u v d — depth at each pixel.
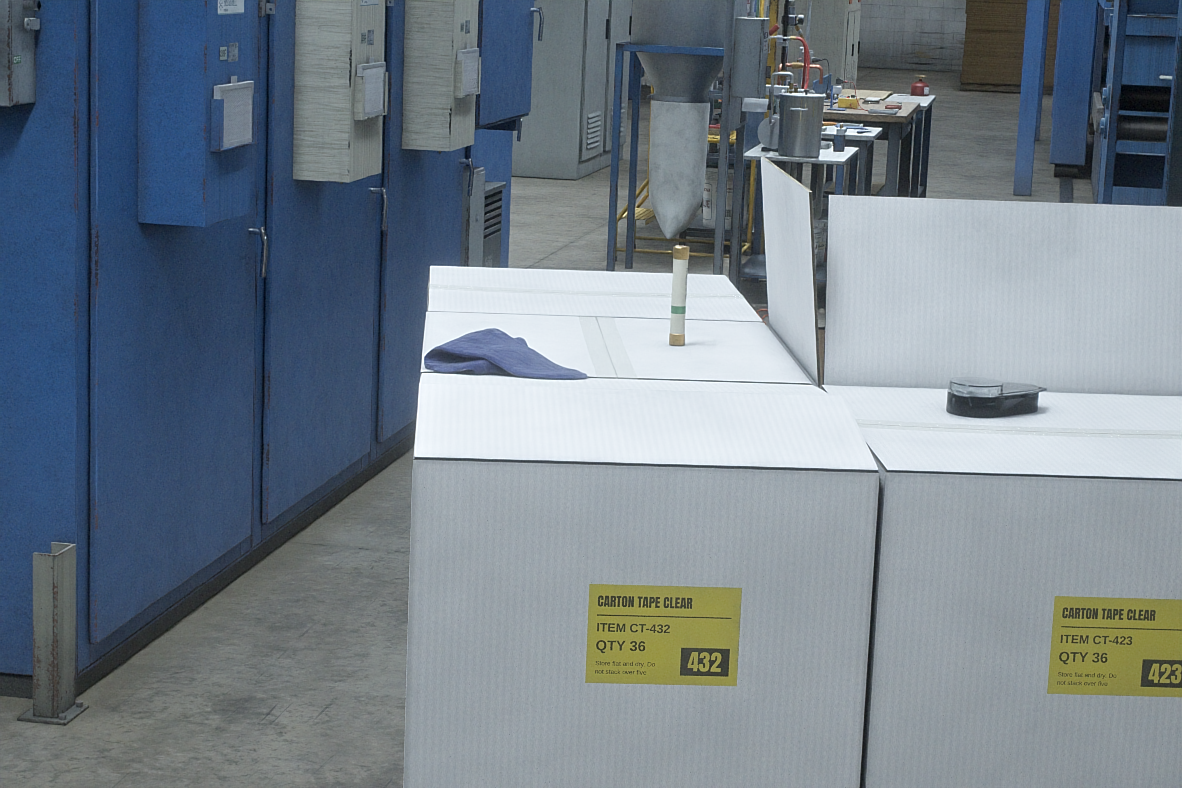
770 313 3.264
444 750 2.411
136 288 5.866
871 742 2.436
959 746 2.440
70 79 5.472
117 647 5.989
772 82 12.561
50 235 5.548
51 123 5.499
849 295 2.846
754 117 12.918
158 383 6.061
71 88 5.476
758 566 2.392
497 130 11.238
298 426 7.247
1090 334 2.863
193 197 5.804
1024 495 2.395
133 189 5.799
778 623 2.404
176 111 5.774
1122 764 2.452
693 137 13.242
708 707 2.416
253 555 7.057
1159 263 2.869
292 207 7.030
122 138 5.707
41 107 5.497
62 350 5.592
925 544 2.399
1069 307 2.862
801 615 2.404
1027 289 2.859
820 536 2.390
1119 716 2.441
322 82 6.943
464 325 3.162
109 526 5.810
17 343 5.611
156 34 5.749
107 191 5.640
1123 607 2.420
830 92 15.511
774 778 2.435
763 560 2.391
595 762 2.421
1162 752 2.451
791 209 2.965
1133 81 14.912
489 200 9.922
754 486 2.377
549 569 2.381
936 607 2.412
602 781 2.425
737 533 2.385
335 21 6.904
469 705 2.403
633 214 13.798
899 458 2.438
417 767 2.413
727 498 2.378
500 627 2.390
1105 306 2.864
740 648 2.407
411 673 2.395
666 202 13.308
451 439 2.405
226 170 5.934
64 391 5.610
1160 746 2.450
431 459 2.357
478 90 8.362
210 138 5.805
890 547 2.398
